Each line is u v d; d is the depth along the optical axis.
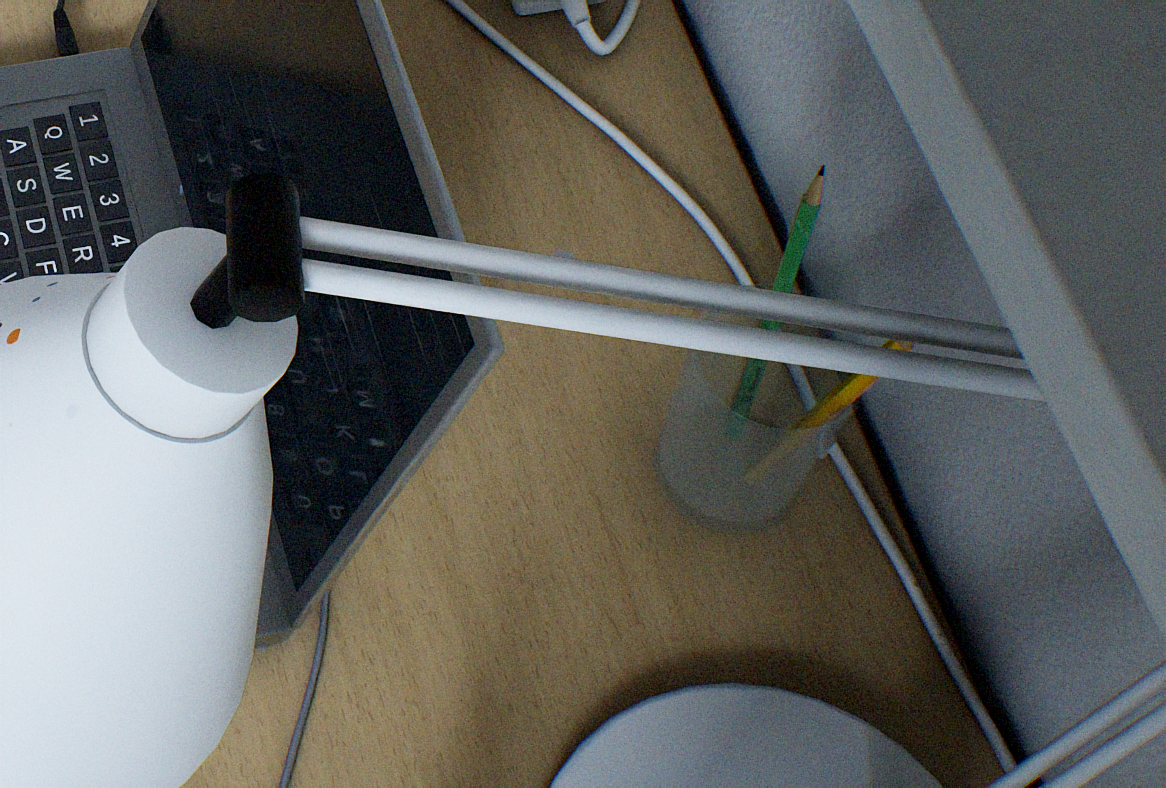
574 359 1.132
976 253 0.375
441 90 1.221
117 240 1.152
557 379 1.126
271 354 0.591
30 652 0.625
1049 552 0.979
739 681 1.042
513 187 1.187
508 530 1.082
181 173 1.150
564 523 1.084
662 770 0.997
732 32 1.211
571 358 1.133
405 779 1.017
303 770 1.019
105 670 0.632
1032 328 0.362
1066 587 0.970
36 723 0.640
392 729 1.029
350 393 0.976
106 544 0.609
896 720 1.032
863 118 1.081
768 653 1.049
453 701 1.036
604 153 1.199
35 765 0.649
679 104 1.216
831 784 0.993
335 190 0.986
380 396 0.950
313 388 1.010
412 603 1.062
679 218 1.177
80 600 0.616
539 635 1.054
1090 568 0.949
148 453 0.598
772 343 0.589
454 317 0.890
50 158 1.179
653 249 1.167
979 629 1.052
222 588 0.638
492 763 1.021
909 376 0.598
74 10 1.250
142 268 0.590
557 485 1.095
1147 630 0.914
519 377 1.127
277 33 1.040
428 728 1.029
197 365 0.580
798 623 1.057
